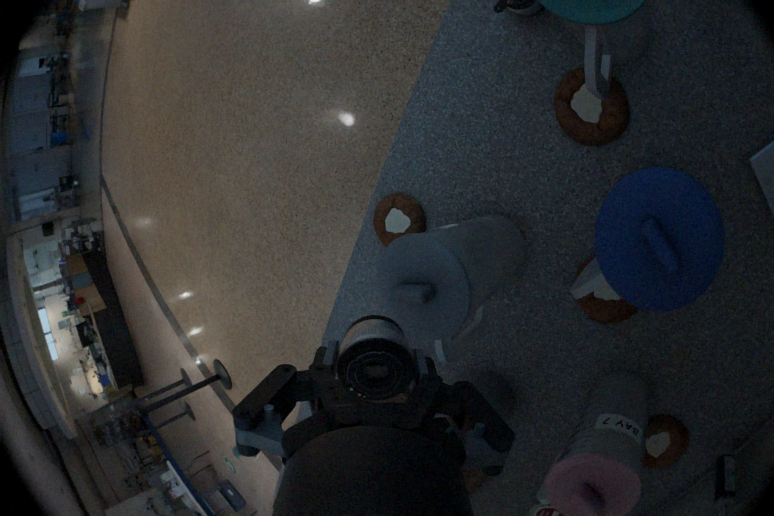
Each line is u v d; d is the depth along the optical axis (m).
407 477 0.106
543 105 0.392
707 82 0.269
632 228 0.222
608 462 0.264
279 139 2.069
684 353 0.349
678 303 0.211
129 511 6.514
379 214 0.555
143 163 3.709
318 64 1.765
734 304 0.301
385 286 0.365
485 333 0.512
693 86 0.281
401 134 0.516
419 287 0.328
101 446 8.586
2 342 4.791
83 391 8.410
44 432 5.803
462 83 0.443
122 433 9.042
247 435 0.158
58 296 10.325
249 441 0.159
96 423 8.413
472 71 0.431
